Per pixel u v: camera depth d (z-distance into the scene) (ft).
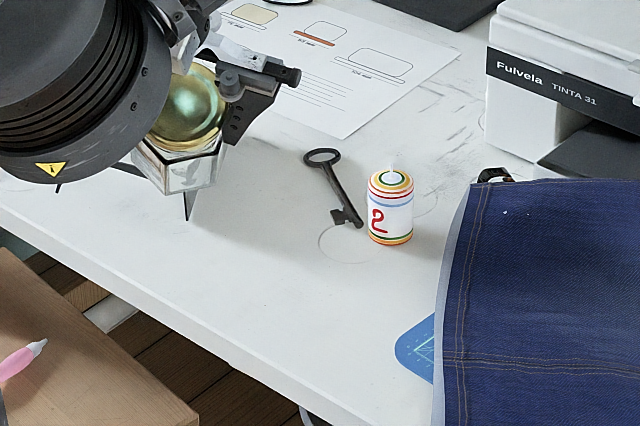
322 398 3.665
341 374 3.711
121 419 4.956
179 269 4.084
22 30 2.058
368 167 4.480
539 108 4.324
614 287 3.900
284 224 4.247
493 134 4.503
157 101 2.249
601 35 4.102
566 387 3.622
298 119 4.712
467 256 3.968
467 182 4.401
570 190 4.012
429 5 5.248
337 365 3.740
